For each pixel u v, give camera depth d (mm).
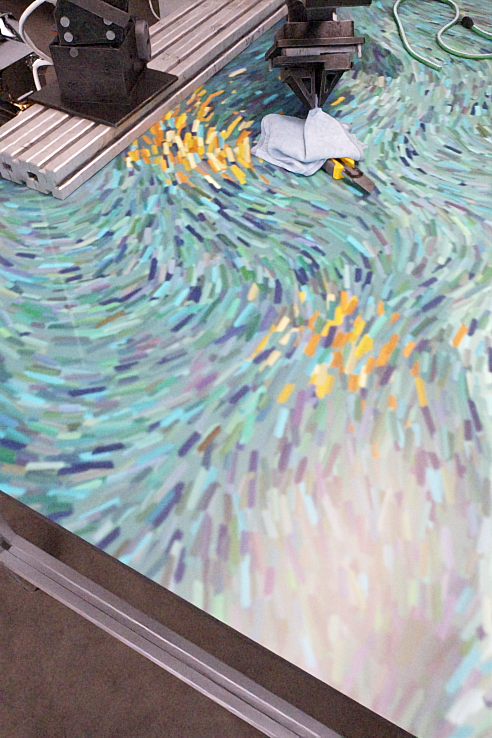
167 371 518
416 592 398
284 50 658
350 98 812
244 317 557
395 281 586
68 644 1096
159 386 508
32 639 1102
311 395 501
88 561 1193
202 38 842
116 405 496
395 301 569
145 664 1074
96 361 525
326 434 477
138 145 742
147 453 467
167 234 634
